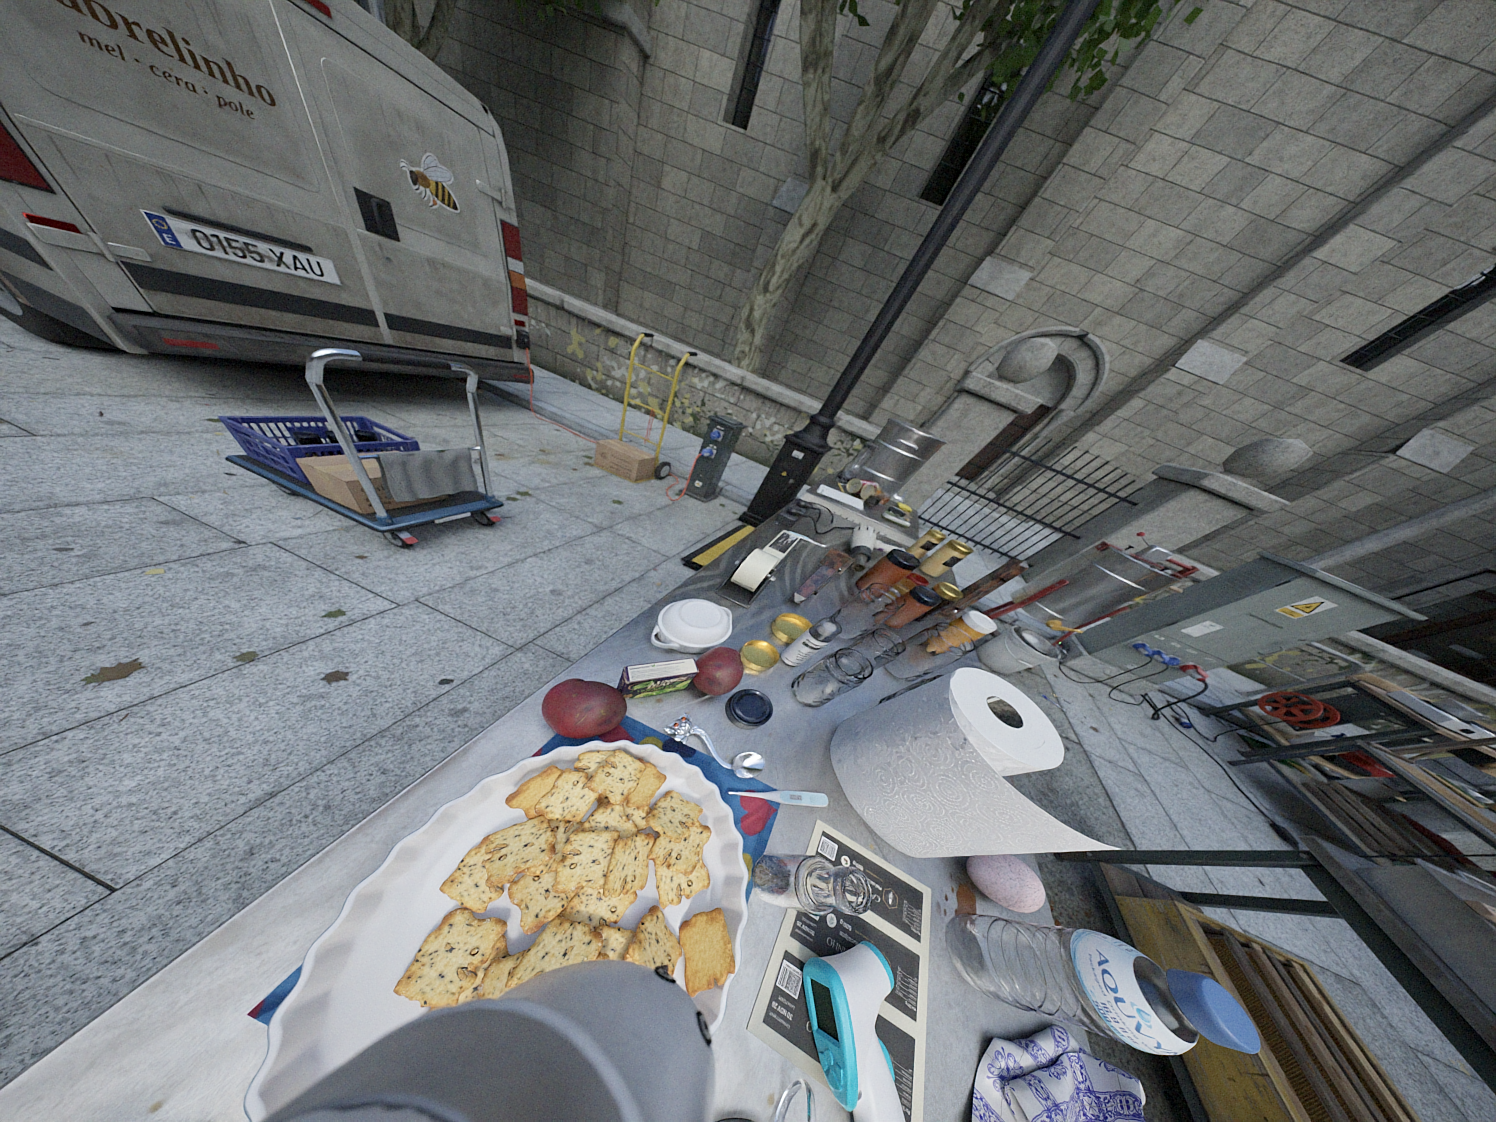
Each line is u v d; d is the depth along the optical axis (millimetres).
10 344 1557
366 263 1728
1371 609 1763
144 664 839
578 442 2880
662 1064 69
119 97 1099
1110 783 1694
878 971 273
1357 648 3150
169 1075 174
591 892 265
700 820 337
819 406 3335
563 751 322
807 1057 247
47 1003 504
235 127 1269
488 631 1219
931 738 321
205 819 685
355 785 795
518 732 351
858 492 1532
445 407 2556
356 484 1169
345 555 1270
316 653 983
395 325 1962
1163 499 2952
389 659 1036
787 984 272
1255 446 2661
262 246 1466
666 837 307
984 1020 295
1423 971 649
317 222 1541
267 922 218
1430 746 1768
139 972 544
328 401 908
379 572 1261
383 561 1304
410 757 868
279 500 1367
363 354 873
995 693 359
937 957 319
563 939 235
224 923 213
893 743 361
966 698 335
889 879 357
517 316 2445
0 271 1305
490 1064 51
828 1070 236
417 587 1264
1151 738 2172
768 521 1023
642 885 279
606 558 1772
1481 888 723
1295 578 1793
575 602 1464
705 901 291
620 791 313
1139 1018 215
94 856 611
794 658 544
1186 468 2902
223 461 1430
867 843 380
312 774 785
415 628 1139
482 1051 53
